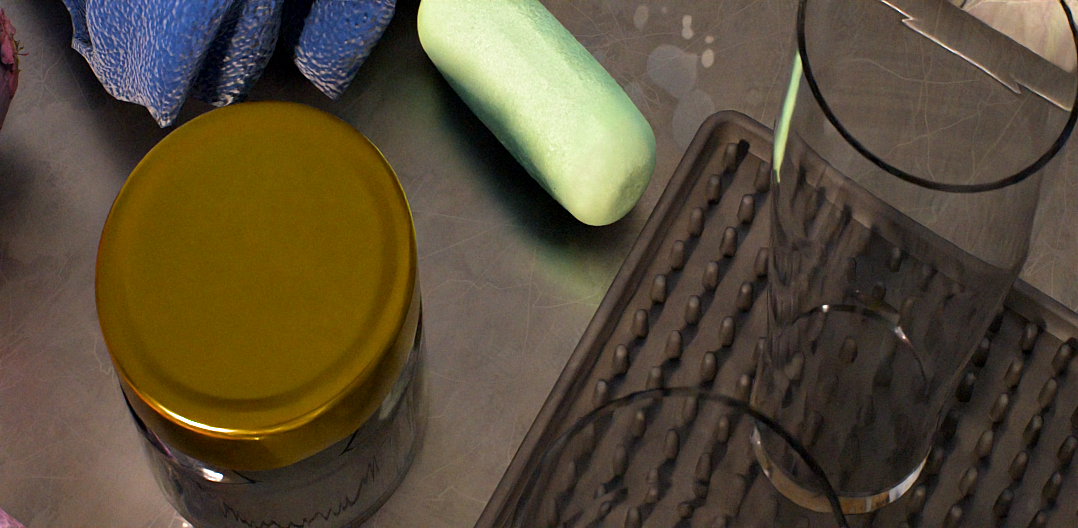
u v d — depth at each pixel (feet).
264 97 1.665
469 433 1.507
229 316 1.325
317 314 1.326
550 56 1.555
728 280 1.563
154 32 1.492
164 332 1.318
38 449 1.493
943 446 1.489
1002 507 1.446
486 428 1.509
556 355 1.542
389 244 1.353
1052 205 1.618
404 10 1.714
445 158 1.635
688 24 1.709
